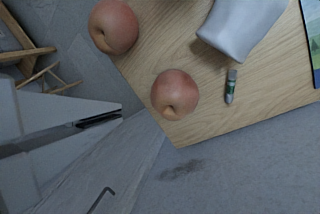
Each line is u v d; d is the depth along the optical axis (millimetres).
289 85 182
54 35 1197
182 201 209
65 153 58
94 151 1038
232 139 256
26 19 1222
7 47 1244
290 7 142
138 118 1048
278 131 200
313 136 157
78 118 65
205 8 176
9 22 1060
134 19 179
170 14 195
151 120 777
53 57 1341
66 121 59
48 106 51
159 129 526
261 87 198
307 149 151
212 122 258
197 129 278
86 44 1126
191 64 221
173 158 329
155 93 190
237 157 214
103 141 1155
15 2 1166
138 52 242
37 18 1169
